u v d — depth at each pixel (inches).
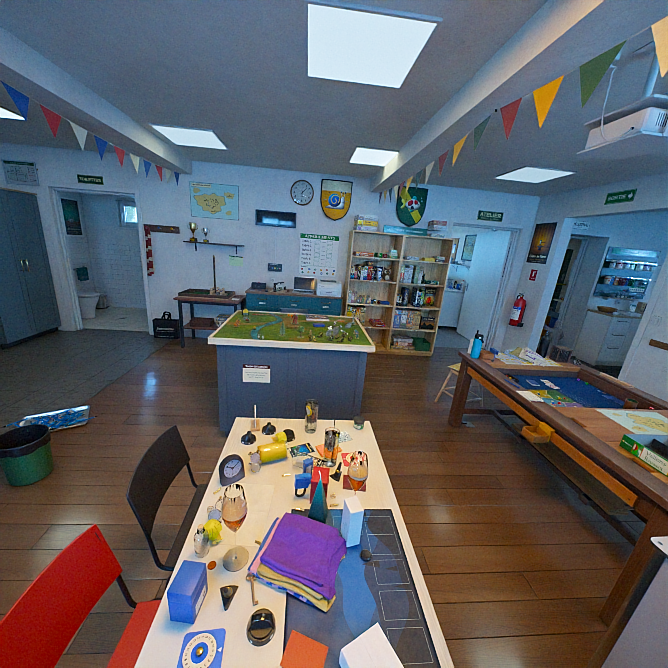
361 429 59.02
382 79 68.52
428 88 71.78
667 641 31.85
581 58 46.15
